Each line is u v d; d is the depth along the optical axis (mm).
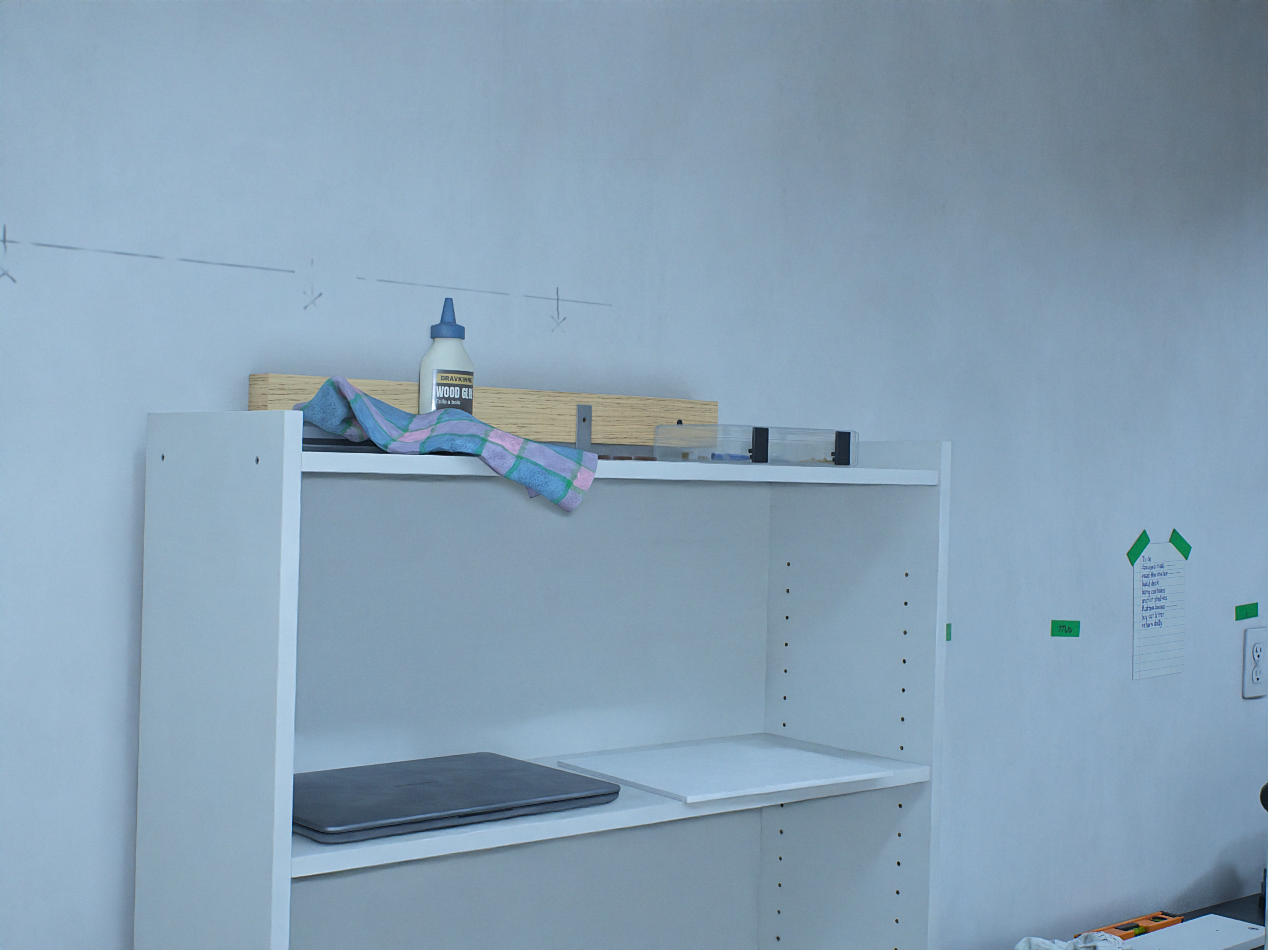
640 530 1847
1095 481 2471
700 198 1957
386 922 1647
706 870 1921
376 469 1331
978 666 2305
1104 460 2484
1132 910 2556
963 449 2274
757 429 1700
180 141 1542
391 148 1687
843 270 2115
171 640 1431
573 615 1789
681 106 1935
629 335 1892
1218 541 2689
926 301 2219
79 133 1481
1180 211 2599
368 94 1668
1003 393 2327
